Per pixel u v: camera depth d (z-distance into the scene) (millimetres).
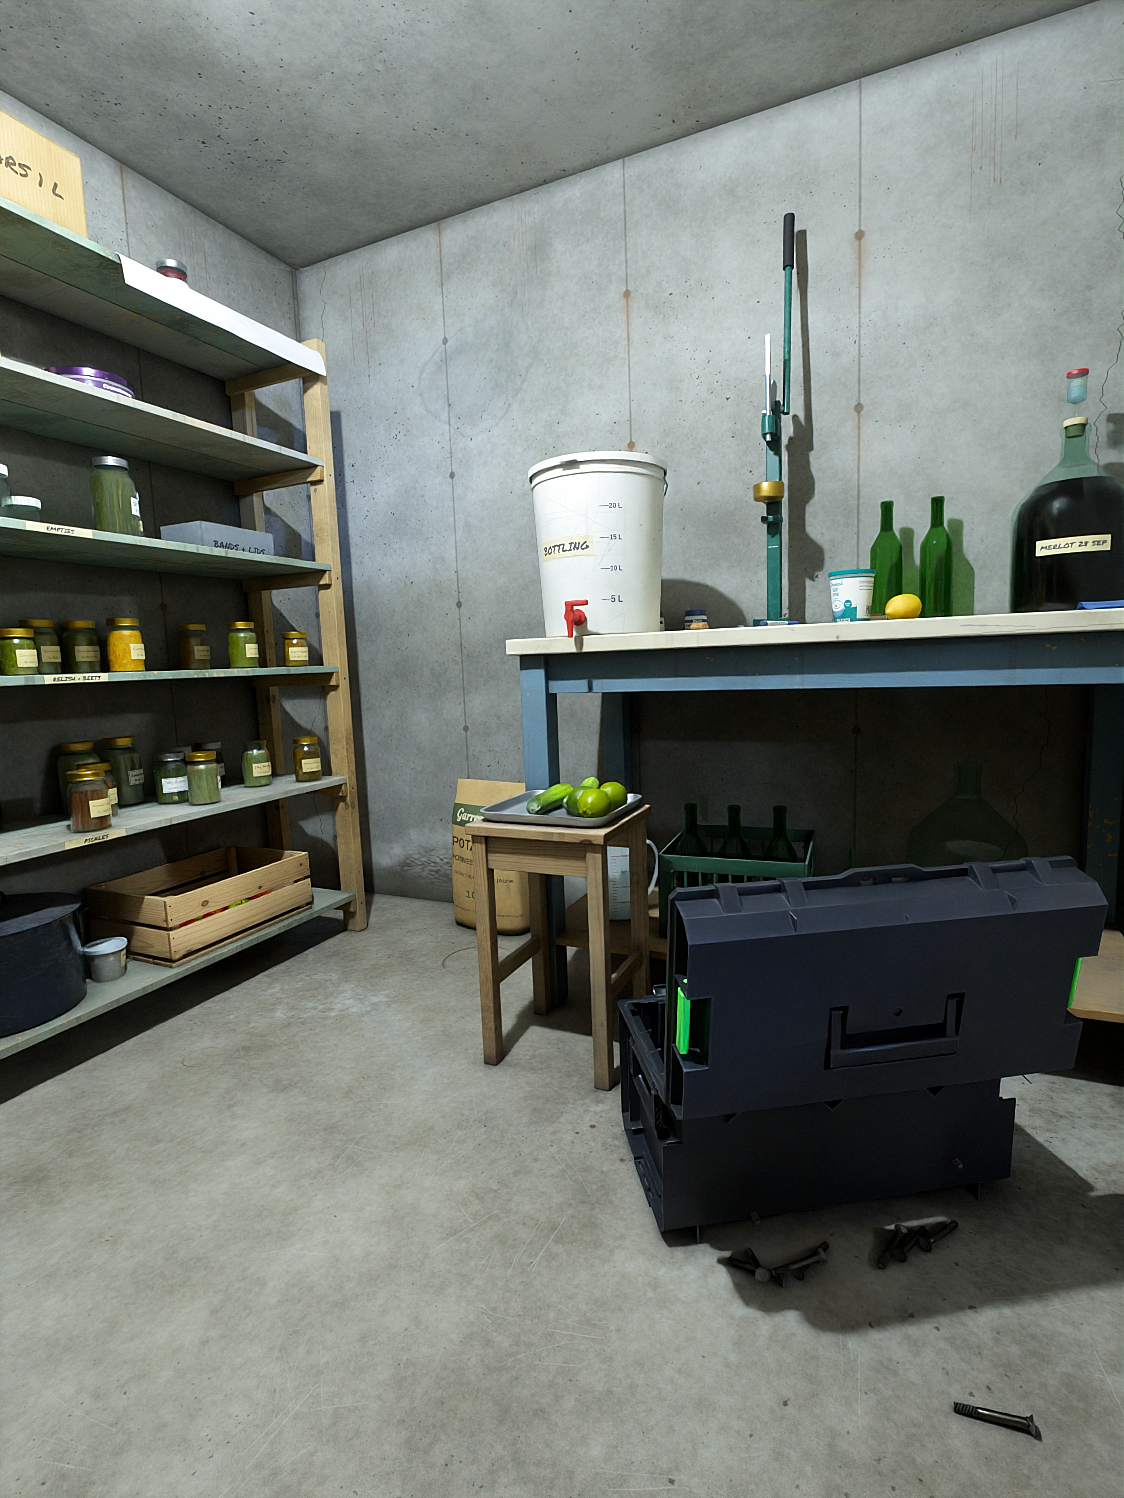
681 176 1942
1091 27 1553
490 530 2315
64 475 1824
